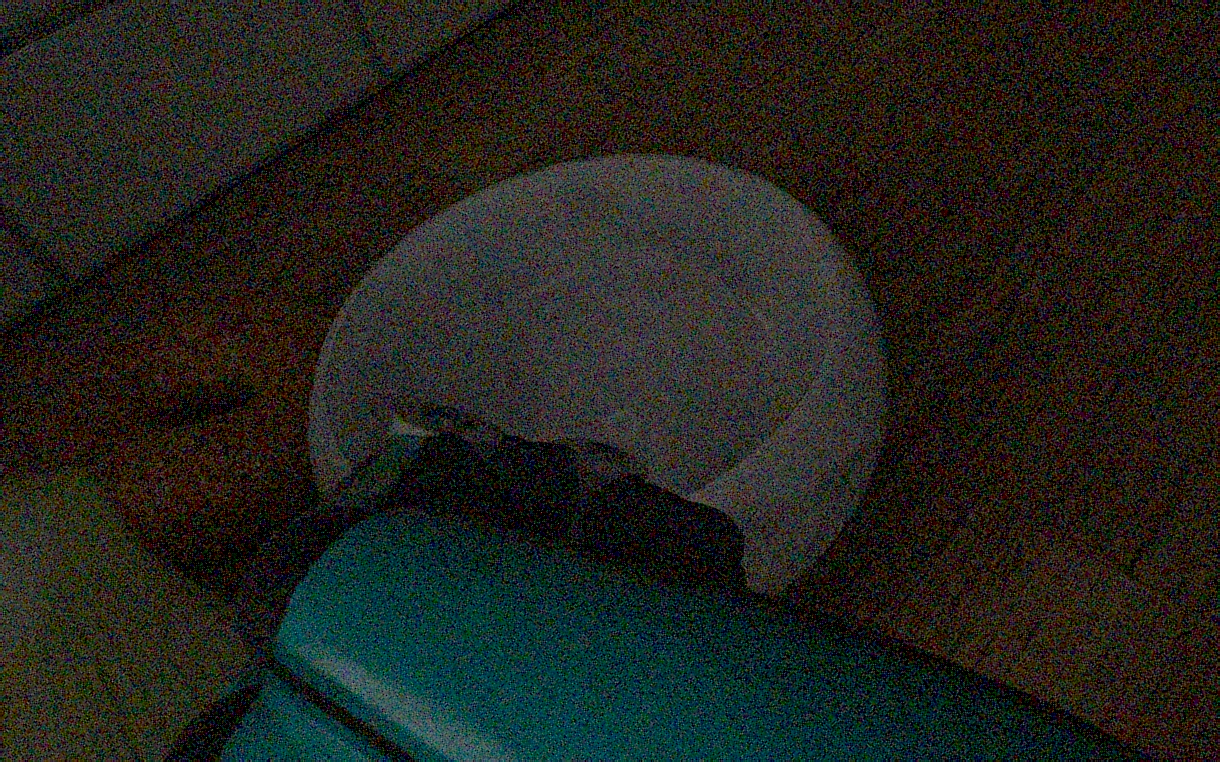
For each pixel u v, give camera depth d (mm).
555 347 219
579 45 368
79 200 302
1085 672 160
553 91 346
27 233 296
